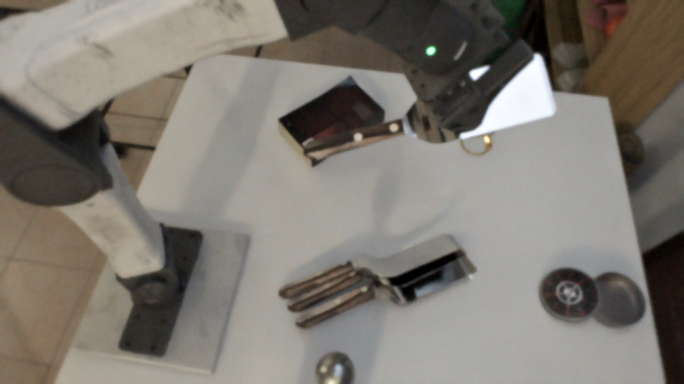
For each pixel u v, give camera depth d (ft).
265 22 0.885
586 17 4.412
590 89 4.320
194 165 2.598
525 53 1.152
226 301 2.137
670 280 3.910
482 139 2.711
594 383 2.009
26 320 4.487
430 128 1.592
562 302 2.133
